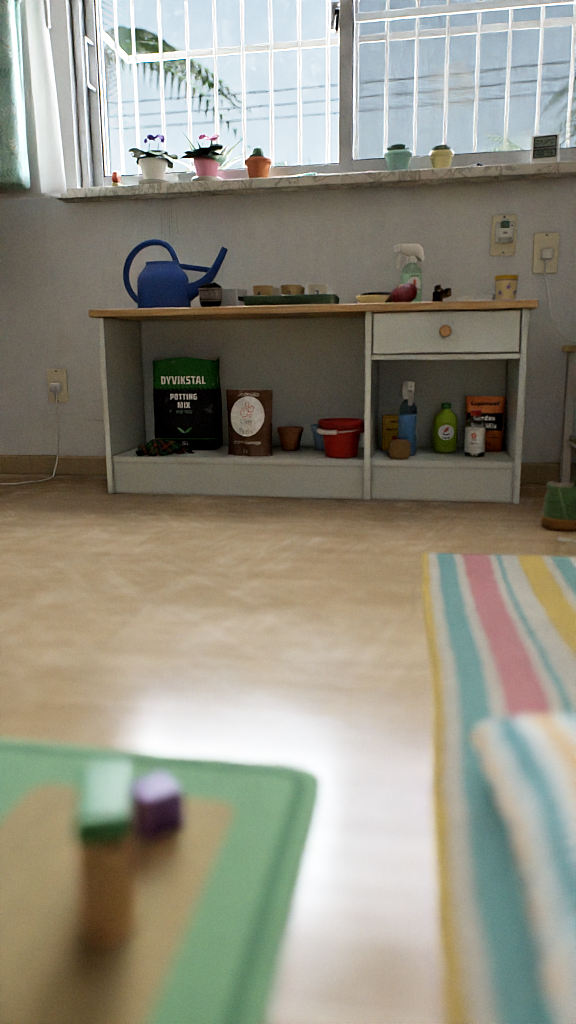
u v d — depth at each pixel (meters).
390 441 2.226
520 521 1.932
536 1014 0.495
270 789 0.755
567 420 2.337
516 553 1.631
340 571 1.513
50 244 2.608
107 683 1.013
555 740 0.664
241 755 0.828
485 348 2.079
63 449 2.751
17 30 2.186
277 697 0.966
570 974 0.452
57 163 2.357
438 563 1.540
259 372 2.516
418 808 0.729
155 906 0.598
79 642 1.158
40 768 0.799
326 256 2.447
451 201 2.346
